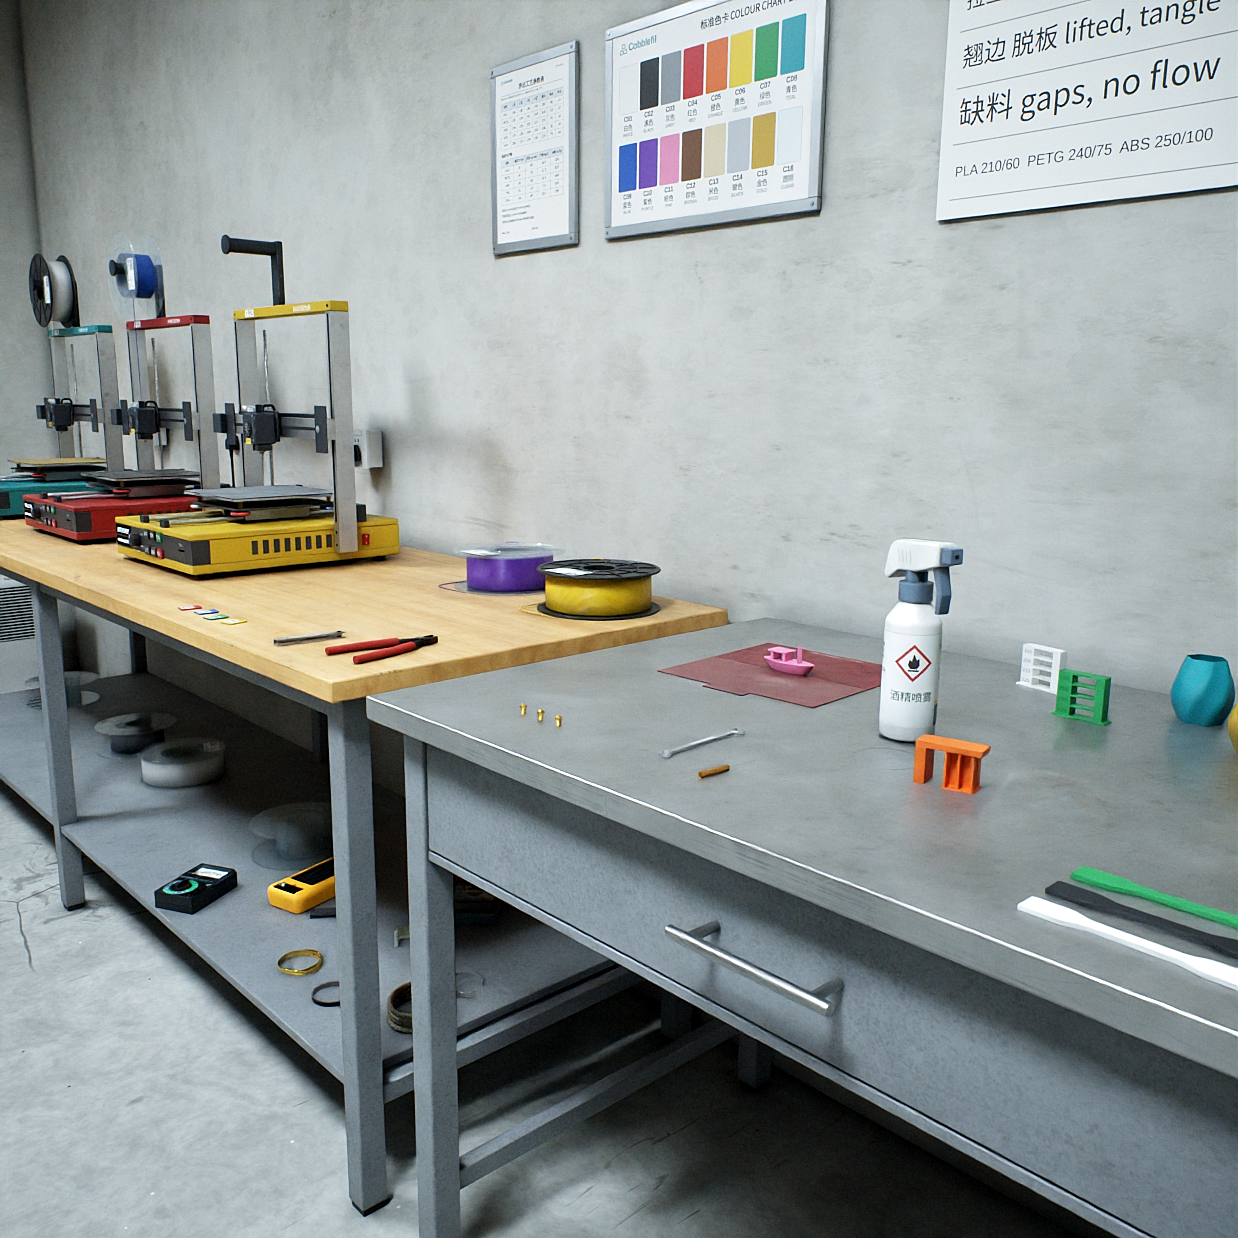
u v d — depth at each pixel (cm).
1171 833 90.5
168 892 202.8
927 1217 156.6
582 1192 161.0
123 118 341.8
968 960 74.3
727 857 89.6
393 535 230.5
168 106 317.4
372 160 245.3
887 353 157.1
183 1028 201.3
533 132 204.0
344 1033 151.8
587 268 199.6
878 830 90.6
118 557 232.7
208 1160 167.0
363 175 248.7
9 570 246.0
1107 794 99.2
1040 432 142.3
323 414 213.0
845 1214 157.1
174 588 197.3
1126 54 128.0
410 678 142.8
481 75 214.2
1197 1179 68.4
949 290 148.9
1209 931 74.0
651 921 102.6
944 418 151.9
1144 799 98.1
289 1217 155.6
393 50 234.1
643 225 186.7
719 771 103.8
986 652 151.9
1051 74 134.5
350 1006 149.4
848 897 81.1
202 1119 176.3
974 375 147.9
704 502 186.3
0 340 409.1
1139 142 128.3
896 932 78.4
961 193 145.0
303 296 275.4
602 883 107.2
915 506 157.0
